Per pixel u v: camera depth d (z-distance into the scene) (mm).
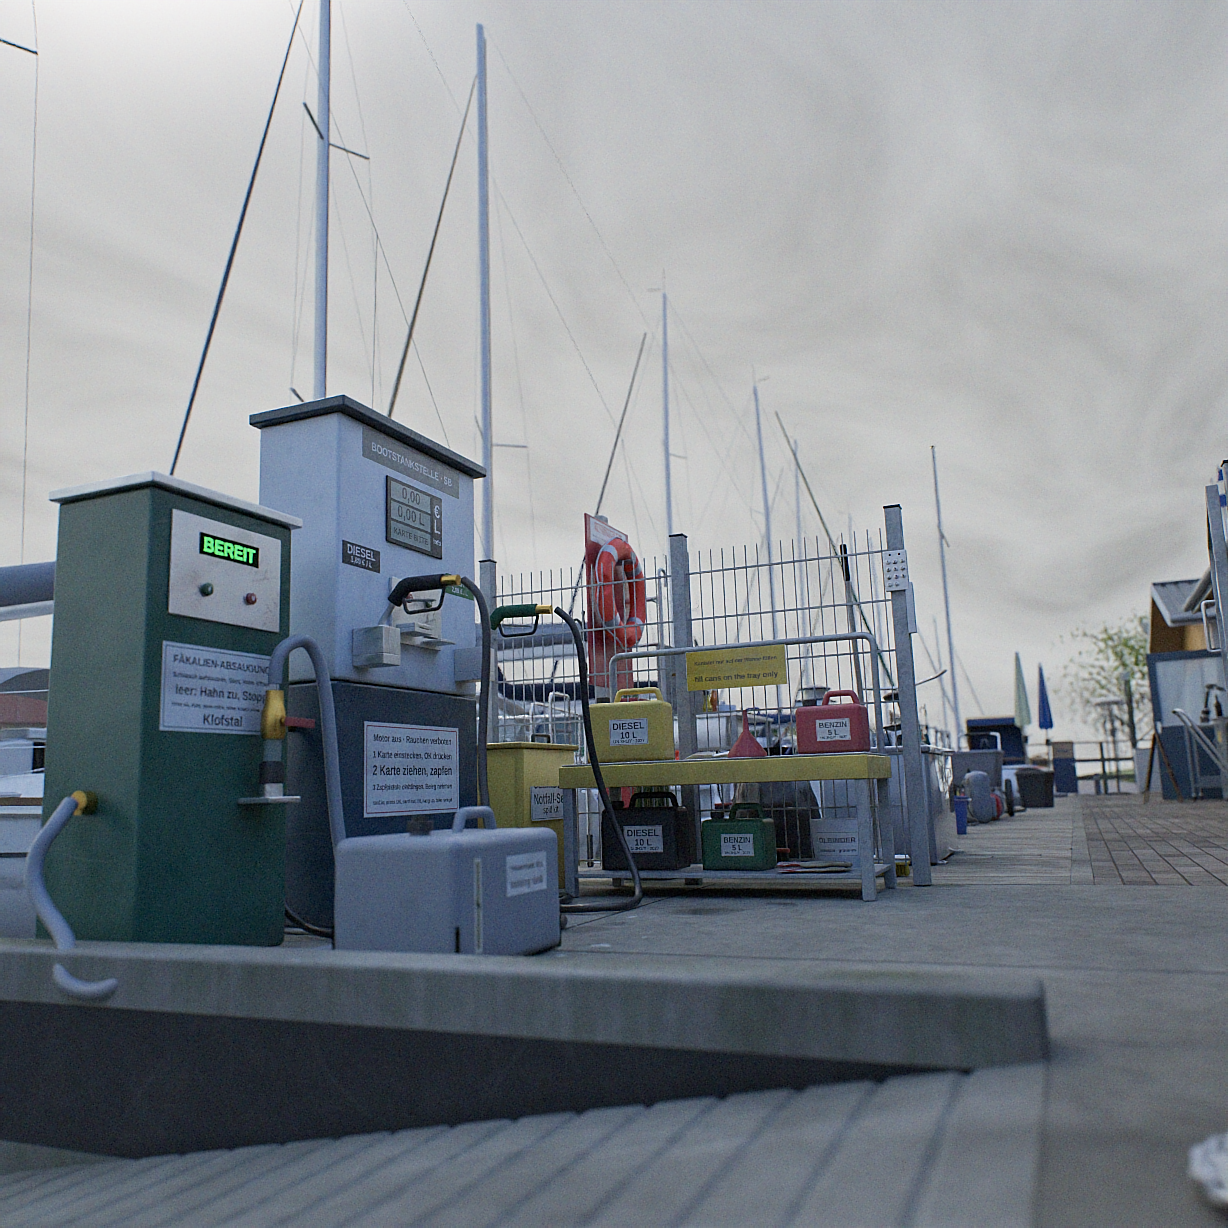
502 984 1798
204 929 2630
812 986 1591
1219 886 3581
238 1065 1998
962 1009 1500
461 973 1834
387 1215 1343
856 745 3808
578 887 3933
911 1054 1519
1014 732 21104
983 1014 1488
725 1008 1637
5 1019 2263
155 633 2578
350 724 3259
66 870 2553
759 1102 1539
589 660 5633
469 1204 1319
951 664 22320
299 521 3085
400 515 3607
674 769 3797
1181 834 6593
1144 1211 947
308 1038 1942
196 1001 2060
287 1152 1848
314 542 3329
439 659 3760
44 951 2251
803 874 3578
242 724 2819
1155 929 2639
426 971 1863
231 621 2808
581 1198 1253
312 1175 1656
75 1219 1675
